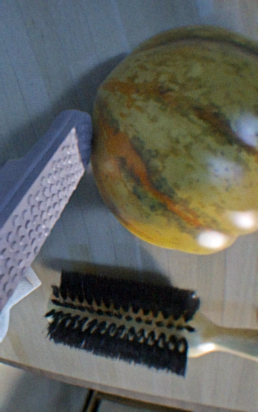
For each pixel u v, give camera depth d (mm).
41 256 242
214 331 143
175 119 73
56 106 176
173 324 146
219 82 65
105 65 147
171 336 146
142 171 84
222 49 66
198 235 82
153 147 78
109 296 170
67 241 220
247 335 132
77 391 1295
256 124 62
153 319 161
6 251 69
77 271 227
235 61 63
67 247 222
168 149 75
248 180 66
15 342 331
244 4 97
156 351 148
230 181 67
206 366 193
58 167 87
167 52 77
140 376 240
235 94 63
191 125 70
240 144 65
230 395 190
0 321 296
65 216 210
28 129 195
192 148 70
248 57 63
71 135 91
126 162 89
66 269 233
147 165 82
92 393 1478
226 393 191
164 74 76
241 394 183
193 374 203
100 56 146
